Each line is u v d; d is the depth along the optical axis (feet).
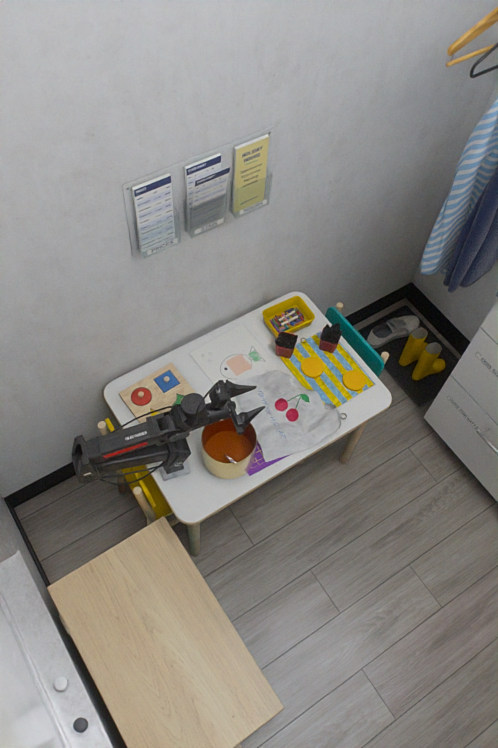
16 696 2.783
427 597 7.388
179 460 5.908
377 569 7.529
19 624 3.561
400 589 7.421
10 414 6.253
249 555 7.545
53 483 7.839
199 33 4.203
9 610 3.535
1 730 2.294
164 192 5.055
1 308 5.090
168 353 6.935
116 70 4.066
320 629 7.152
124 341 6.406
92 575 6.099
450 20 5.507
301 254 7.061
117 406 6.570
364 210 7.108
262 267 6.812
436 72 5.949
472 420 7.359
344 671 6.939
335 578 7.452
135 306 6.068
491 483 7.606
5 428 6.386
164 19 3.986
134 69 4.134
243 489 6.165
